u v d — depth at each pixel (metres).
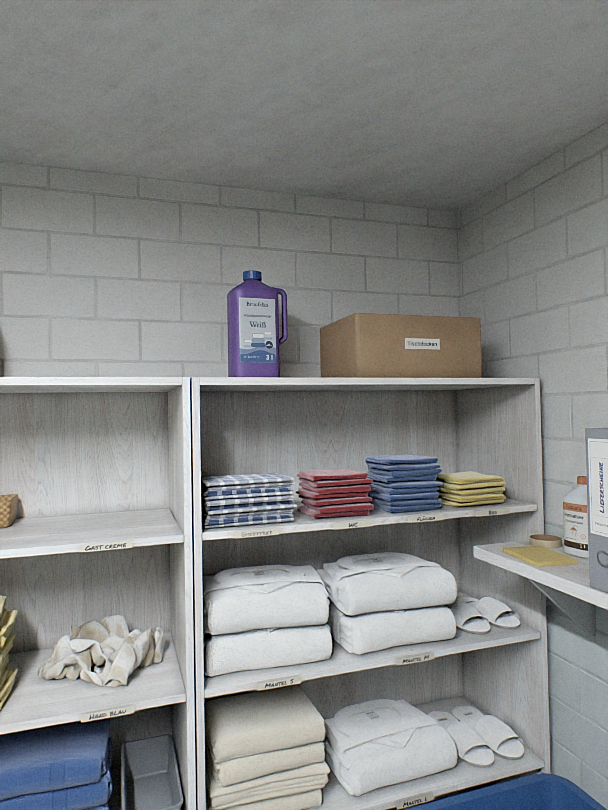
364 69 1.197
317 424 1.838
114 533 1.329
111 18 1.029
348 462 1.869
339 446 1.860
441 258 2.043
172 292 1.735
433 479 1.563
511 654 1.735
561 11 1.033
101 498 1.622
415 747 1.545
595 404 1.479
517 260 1.760
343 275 1.918
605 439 1.096
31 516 1.563
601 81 1.257
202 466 1.716
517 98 1.320
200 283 1.765
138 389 1.496
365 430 1.891
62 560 1.585
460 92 1.290
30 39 1.082
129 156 1.579
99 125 1.407
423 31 1.080
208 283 1.773
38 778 1.242
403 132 1.471
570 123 1.441
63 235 1.640
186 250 1.752
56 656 1.384
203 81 1.229
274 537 1.782
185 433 1.306
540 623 1.614
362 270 1.942
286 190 1.841
